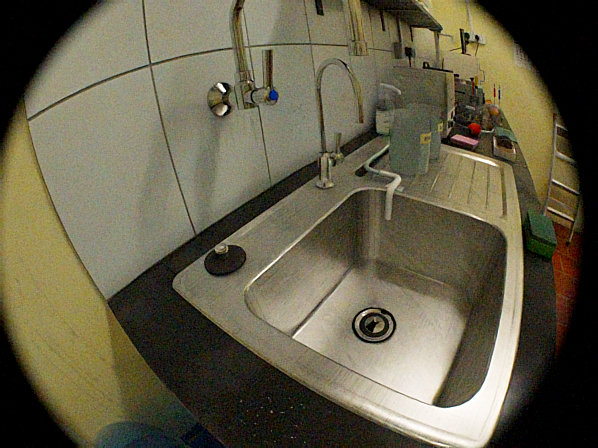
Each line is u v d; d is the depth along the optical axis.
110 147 0.302
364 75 0.764
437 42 1.122
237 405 0.223
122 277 0.372
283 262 0.410
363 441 0.177
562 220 1.472
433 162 0.631
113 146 0.306
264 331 0.294
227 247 0.389
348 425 0.194
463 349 0.353
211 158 0.448
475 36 1.281
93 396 0.348
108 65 0.249
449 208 0.445
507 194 0.458
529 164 1.575
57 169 0.246
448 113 0.710
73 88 0.222
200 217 0.468
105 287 0.349
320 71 0.409
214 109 0.410
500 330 0.227
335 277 0.555
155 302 0.348
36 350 0.248
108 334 0.371
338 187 0.548
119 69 0.265
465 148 0.703
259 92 0.348
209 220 0.485
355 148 0.737
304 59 0.538
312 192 0.543
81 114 0.249
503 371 0.185
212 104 0.403
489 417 0.150
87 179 0.288
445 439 0.151
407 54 0.911
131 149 0.330
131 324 0.316
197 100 0.386
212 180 0.464
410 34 1.036
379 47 0.798
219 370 0.258
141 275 0.408
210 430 0.200
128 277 0.381
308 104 0.599
